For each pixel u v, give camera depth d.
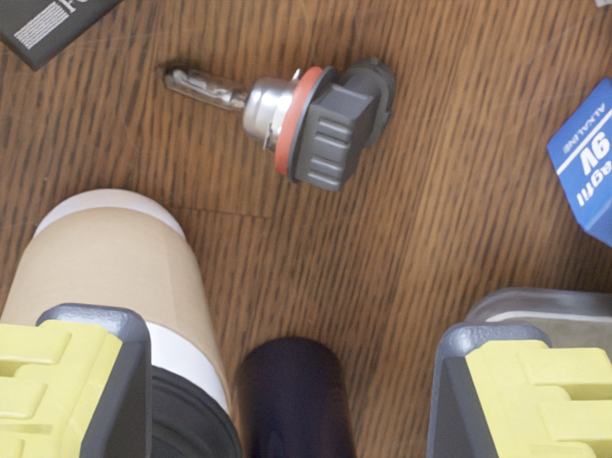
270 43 0.426
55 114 0.432
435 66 0.434
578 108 0.443
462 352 0.189
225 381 0.394
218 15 0.420
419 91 0.438
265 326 0.477
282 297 0.472
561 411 0.177
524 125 0.447
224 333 0.477
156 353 0.371
